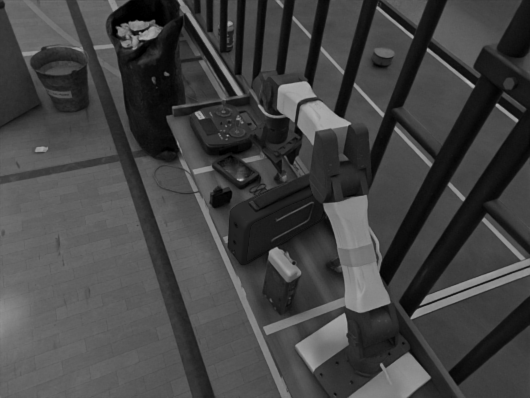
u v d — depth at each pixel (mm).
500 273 1248
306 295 954
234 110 1298
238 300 2001
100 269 2043
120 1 3782
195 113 1269
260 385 1764
